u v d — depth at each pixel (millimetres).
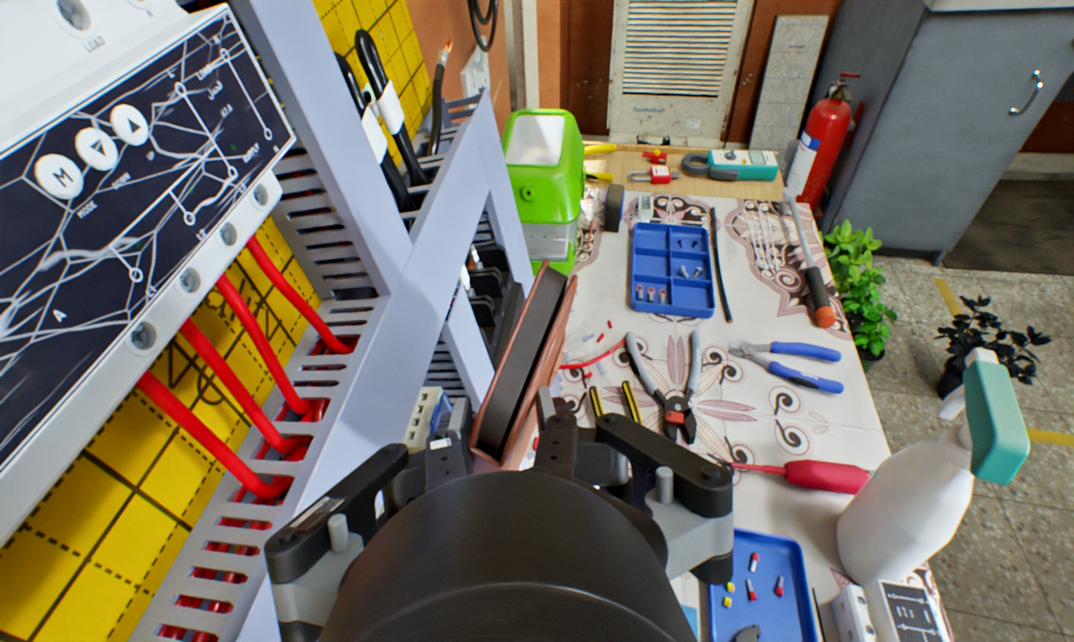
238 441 252
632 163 1135
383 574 69
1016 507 1373
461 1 777
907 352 1713
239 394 218
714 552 126
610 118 2226
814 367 755
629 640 56
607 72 2378
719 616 550
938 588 1260
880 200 1812
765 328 808
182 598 213
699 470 132
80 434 144
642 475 148
